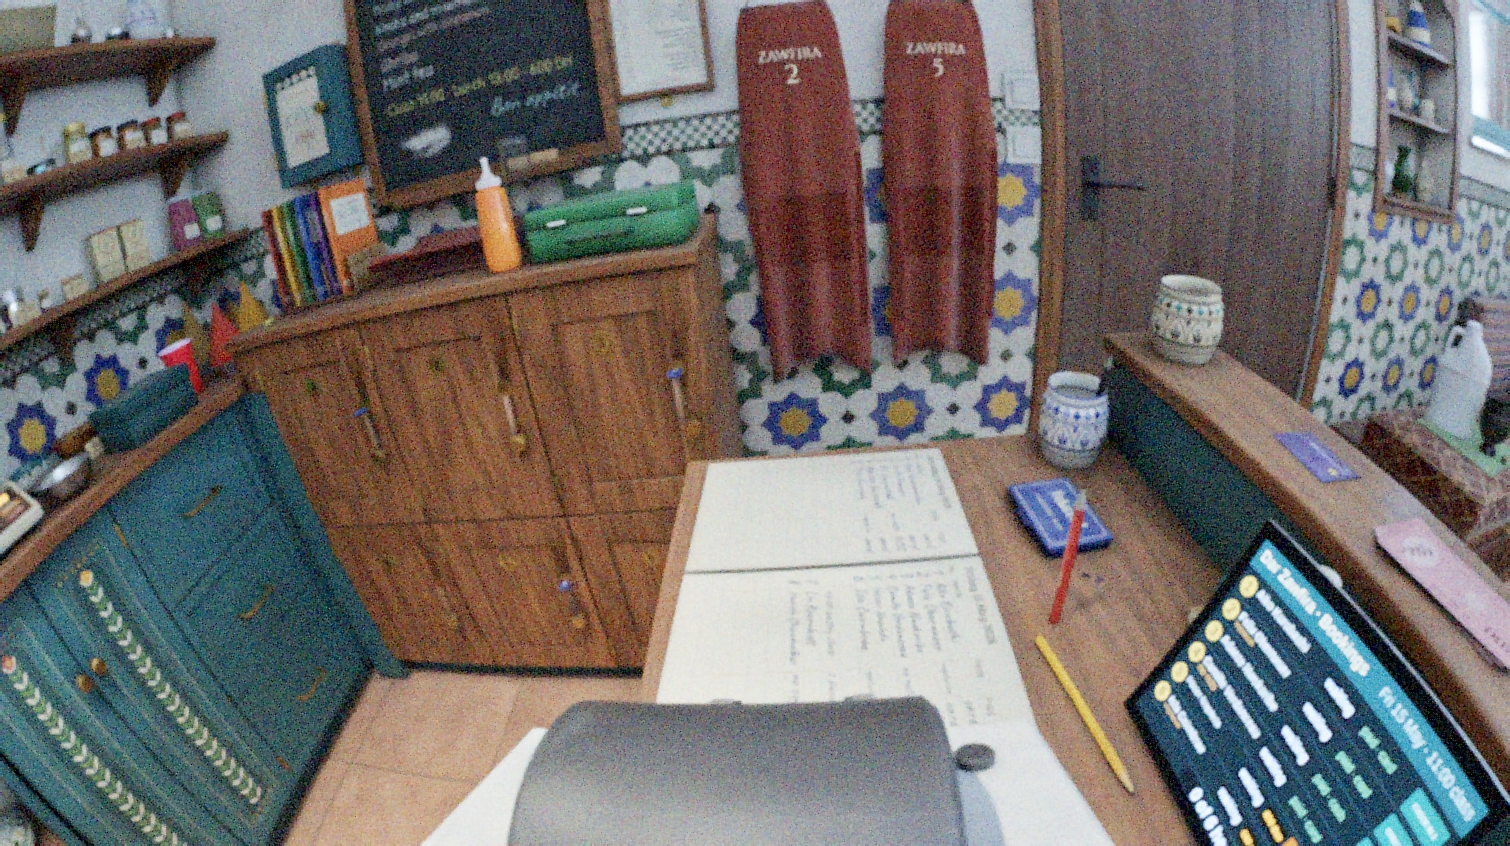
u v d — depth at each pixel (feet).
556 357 3.350
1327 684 0.763
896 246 4.106
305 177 3.705
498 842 0.207
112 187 2.974
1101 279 4.321
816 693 1.486
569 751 0.186
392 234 4.247
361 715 4.425
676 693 1.530
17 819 1.351
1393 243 3.821
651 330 3.290
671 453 3.645
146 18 2.561
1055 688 1.419
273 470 3.798
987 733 0.280
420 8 3.389
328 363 3.396
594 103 3.798
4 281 2.043
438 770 3.966
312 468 3.758
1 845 1.111
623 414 3.531
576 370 3.407
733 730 0.195
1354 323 4.263
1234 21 3.195
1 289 2.024
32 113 1.970
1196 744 1.009
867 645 1.608
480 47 3.569
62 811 1.459
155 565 2.645
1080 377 2.312
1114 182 3.769
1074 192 4.019
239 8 3.203
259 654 3.430
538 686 4.732
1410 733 0.558
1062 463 2.283
